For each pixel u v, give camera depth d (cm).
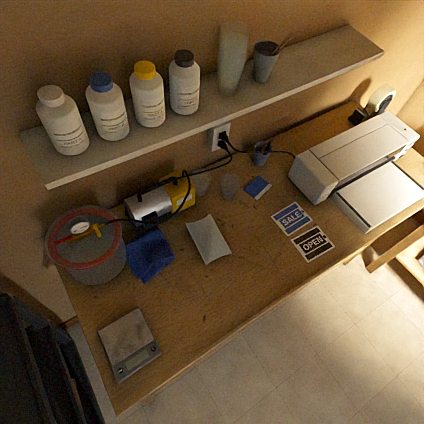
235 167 132.8
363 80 154.7
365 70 148.4
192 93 80.7
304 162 119.9
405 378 183.3
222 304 103.0
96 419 148.9
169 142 82.3
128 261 106.0
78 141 72.9
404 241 179.3
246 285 107.0
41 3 61.3
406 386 181.3
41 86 72.3
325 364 182.3
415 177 139.2
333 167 120.1
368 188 128.6
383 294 207.1
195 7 78.3
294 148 141.6
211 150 120.5
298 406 170.7
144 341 93.1
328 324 193.7
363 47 109.9
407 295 208.5
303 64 102.4
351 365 183.5
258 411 167.7
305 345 186.2
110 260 94.3
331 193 125.5
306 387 175.5
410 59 166.1
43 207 100.2
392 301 205.4
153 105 76.7
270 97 93.1
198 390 169.6
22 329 101.5
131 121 82.9
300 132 147.0
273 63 90.2
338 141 127.1
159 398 166.3
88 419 148.6
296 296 200.4
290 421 167.0
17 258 112.0
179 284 105.0
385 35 135.8
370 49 109.6
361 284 209.1
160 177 121.5
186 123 84.5
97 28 69.6
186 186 109.6
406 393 179.5
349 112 157.0
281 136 144.6
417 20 141.3
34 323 124.9
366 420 171.0
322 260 114.7
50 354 130.7
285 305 196.8
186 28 81.0
